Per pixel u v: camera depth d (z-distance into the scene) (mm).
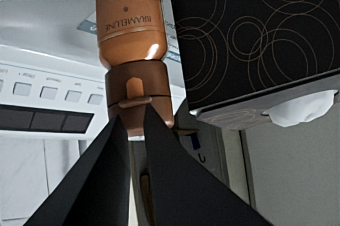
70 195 61
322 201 993
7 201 379
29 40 190
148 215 3274
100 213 69
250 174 1303
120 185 85
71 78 284
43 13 162
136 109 113
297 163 1093
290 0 108
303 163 1073
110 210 75
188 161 59
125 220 84
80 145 486
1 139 397
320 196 1003
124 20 118
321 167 1012
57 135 321
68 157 509
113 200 79
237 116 149
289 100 133
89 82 306
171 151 65
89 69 296
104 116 359
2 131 256
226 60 119
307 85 106
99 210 69
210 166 4292
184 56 128
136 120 112
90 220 63
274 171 1169
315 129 1043
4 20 155
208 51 123
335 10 99
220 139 1447
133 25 117
